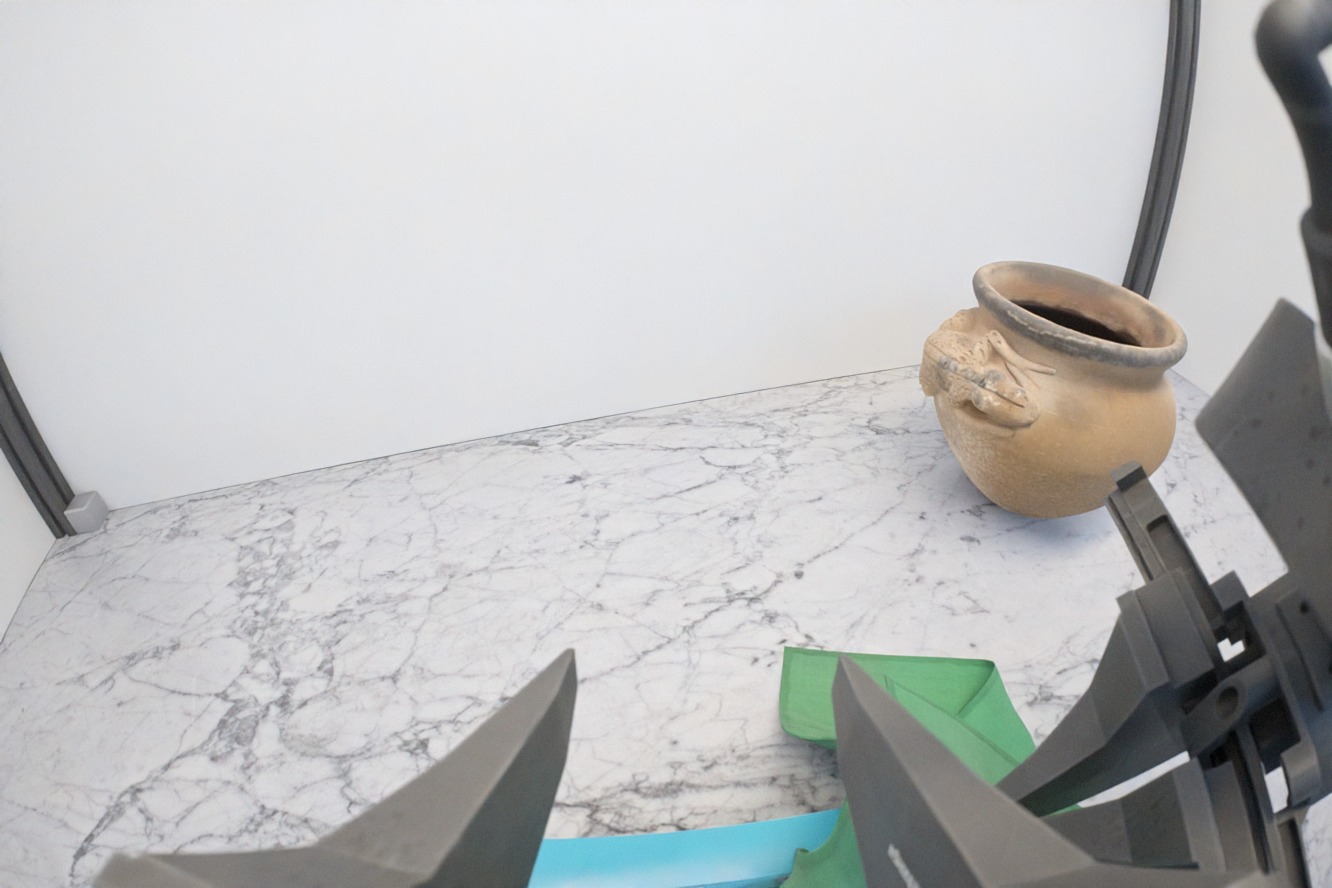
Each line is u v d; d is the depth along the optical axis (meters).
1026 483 0.312
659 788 0.247
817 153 0.415
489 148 0.361
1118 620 0.110
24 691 0.258
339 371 0.420
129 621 0.321
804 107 0.392
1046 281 0.363
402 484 0.440
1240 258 0.422
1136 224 0.529
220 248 0.343
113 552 0.377
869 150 0.422
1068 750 0.114
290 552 0.380
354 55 0.302
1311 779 0.051
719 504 0.407
